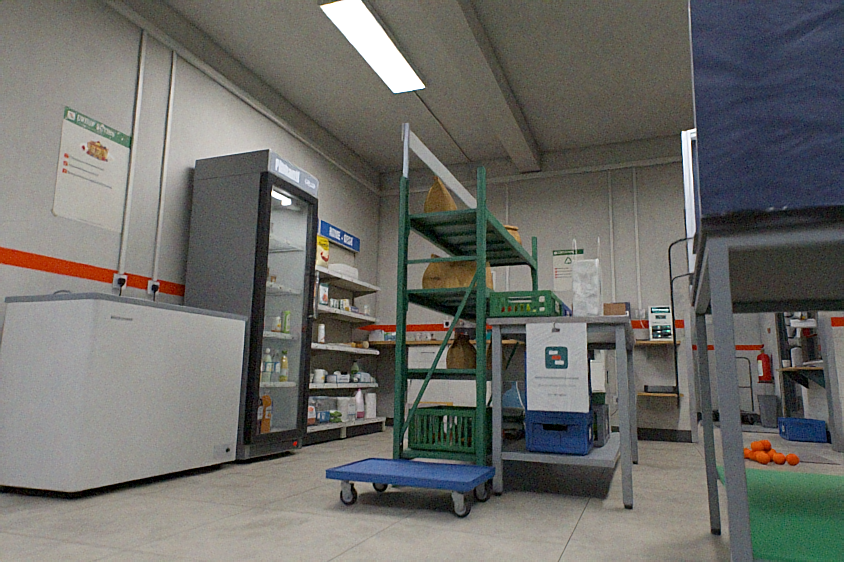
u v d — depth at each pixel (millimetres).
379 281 6492
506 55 4246
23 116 2858
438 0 3345
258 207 3606
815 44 1068
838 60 1046
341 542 1803
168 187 3687
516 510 2287
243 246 3592
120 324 2568
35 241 2879
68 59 3096
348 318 5415
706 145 1121
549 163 5978
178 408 2860
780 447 4937
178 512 2174
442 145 5882
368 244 6340
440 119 5297
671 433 5161
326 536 1868
